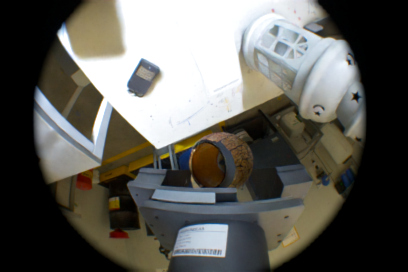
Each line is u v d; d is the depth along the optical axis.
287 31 0.177
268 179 0.112
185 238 0.061
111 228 1.432
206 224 0.065
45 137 0.183
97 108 1.131
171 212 0.069
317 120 0.133
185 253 0.051
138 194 0.091
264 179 0.123
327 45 0.094
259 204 0.067
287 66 0.138
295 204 0.060
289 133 1.836
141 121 0.288
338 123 1.802
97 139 0.320
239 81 0.284
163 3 0.152
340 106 0.102
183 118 0.318
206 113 0.328
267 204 0.065
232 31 0.206
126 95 0.236
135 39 0.176
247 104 0.347
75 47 0.145
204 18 0.180
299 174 0.086
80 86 0.739
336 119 1.860
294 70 0.130
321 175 1.417
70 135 0.229
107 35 0.156
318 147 1.746
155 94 0.254
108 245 1.286
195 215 0.067
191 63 0.231
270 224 0.065
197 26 0.186
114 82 0.211
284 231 0.068
